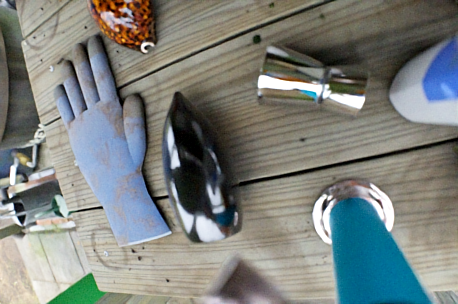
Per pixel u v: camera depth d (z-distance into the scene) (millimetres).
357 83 133
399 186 166
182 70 211
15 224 1654
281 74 143
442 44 106
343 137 175
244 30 188
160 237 250
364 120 168
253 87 192
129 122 222
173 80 215
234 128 203
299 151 187
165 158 167
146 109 230
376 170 170
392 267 90
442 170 154
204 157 159
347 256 110
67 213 1279
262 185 202
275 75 144
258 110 193
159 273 260
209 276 237
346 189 176
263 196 204
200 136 165
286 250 204
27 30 278
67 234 1696
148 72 225
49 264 1882
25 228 1712
